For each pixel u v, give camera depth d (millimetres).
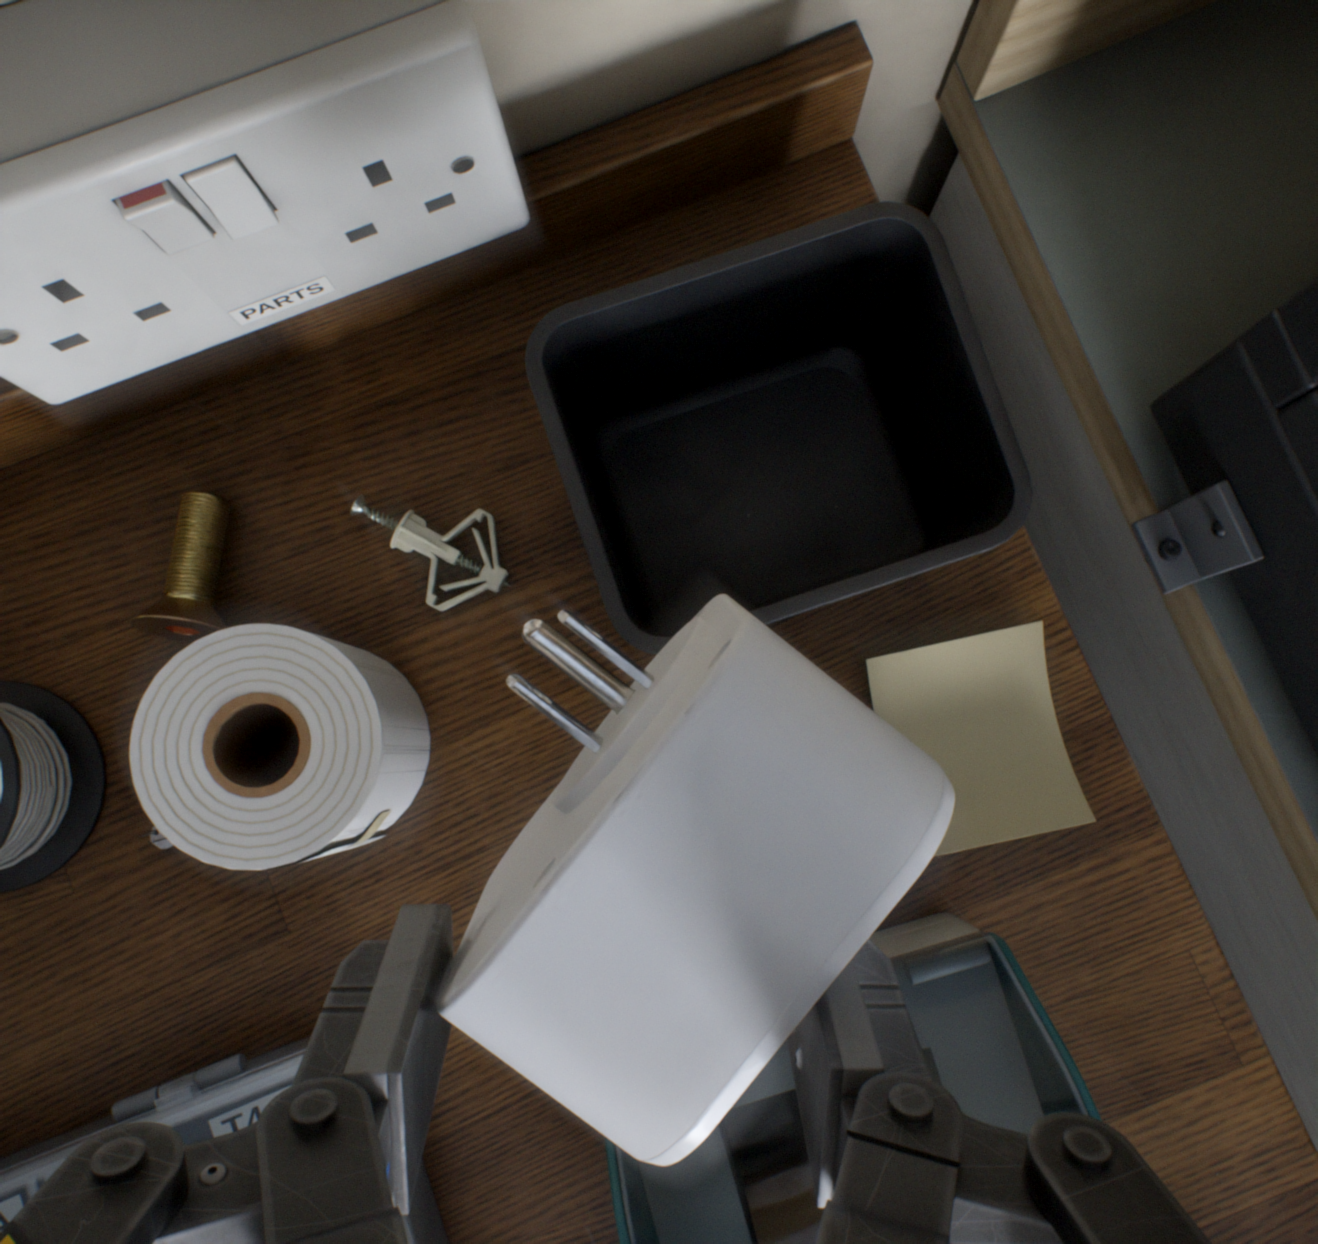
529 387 404
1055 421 461
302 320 380
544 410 316
